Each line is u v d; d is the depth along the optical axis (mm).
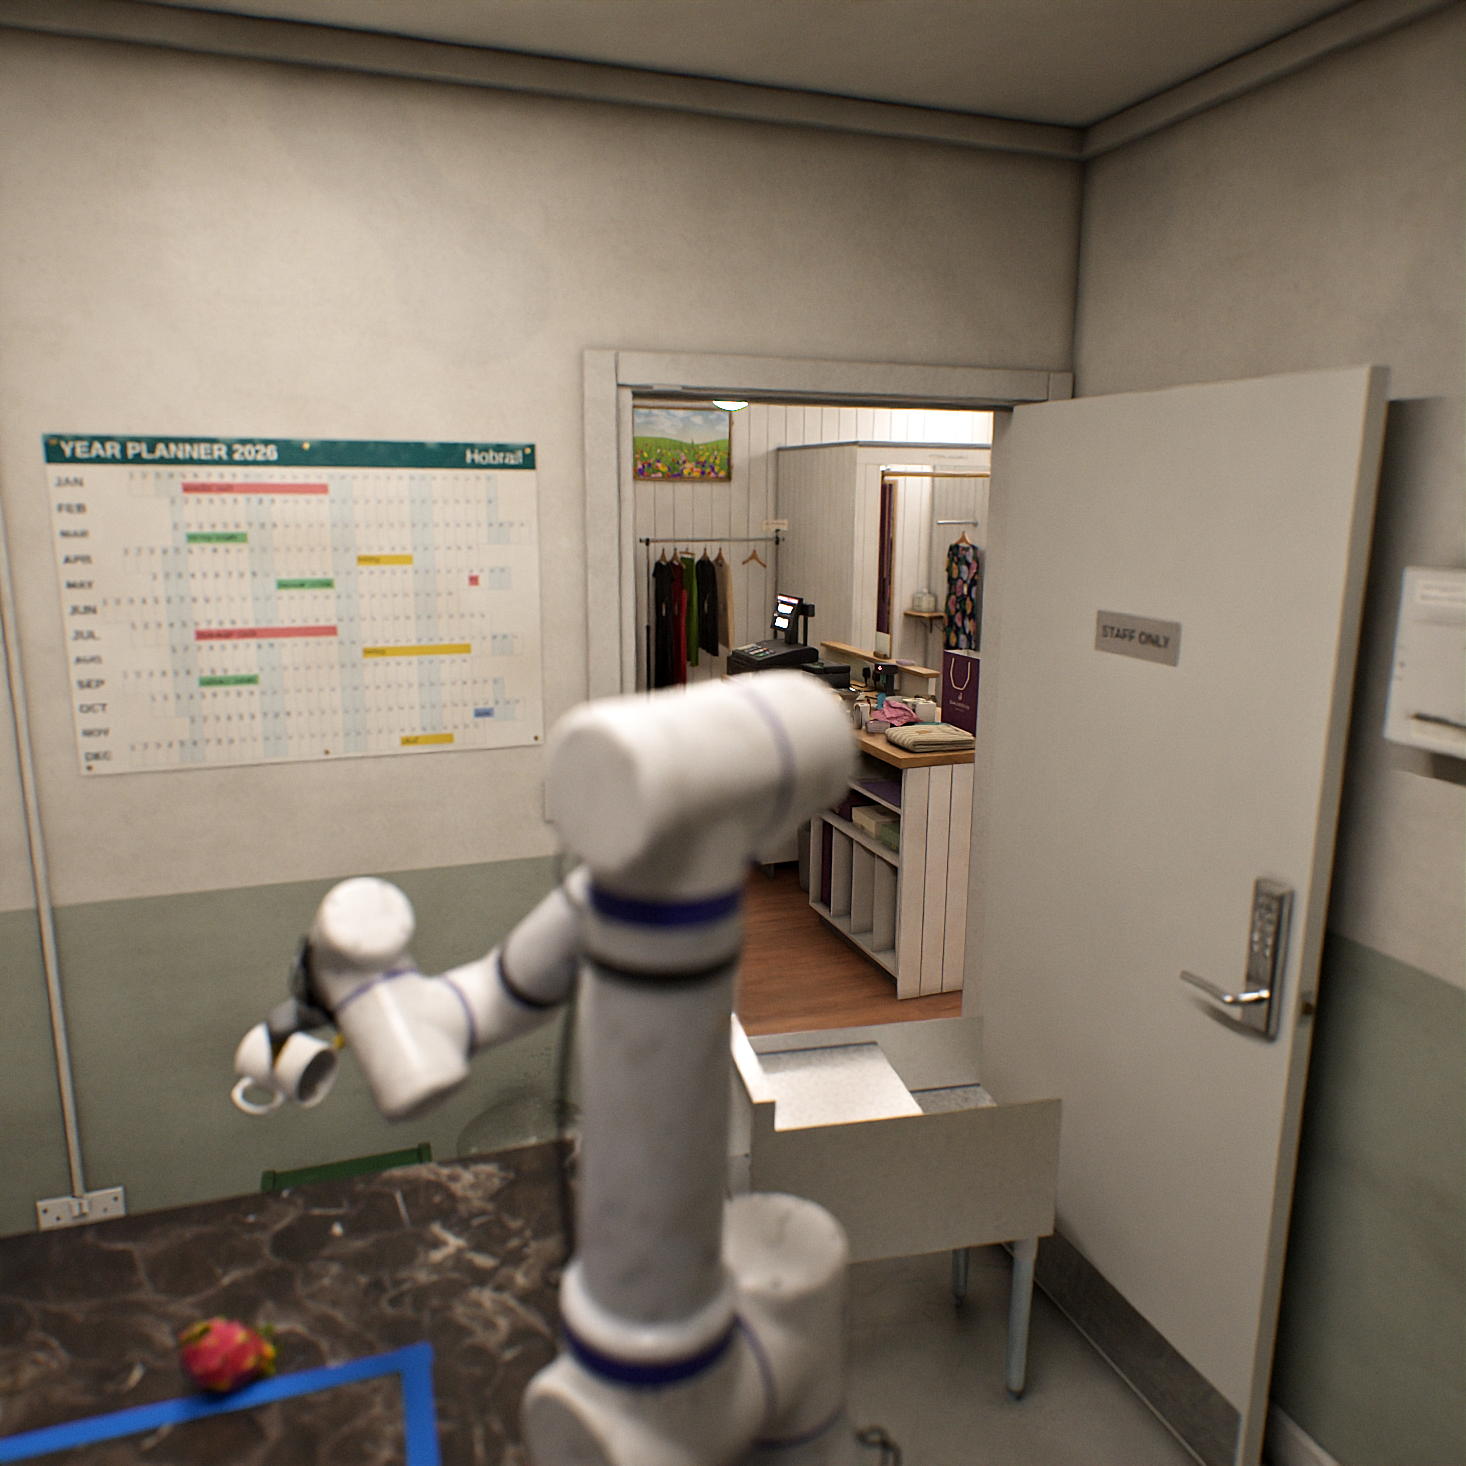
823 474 7379
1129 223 2357
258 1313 1473
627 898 862
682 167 2188
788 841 5416
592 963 896
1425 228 1739
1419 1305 1866
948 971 4193
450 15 1862
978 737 2839
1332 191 1890
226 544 2042
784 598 5502
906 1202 2133
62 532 1951
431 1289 1519
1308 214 1938
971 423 8565
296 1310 1479
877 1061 2376
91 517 1961
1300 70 1935
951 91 2199
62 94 1834
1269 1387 2190
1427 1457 1869
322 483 2076
